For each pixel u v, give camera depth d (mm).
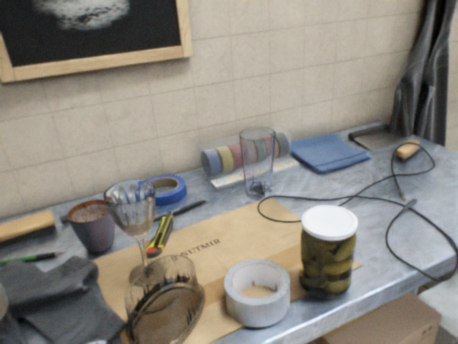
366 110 1316
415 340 1212
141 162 1022
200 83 1005
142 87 941
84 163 954
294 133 1216
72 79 863
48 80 842
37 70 806
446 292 1554
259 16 1001
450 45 1370
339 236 589
